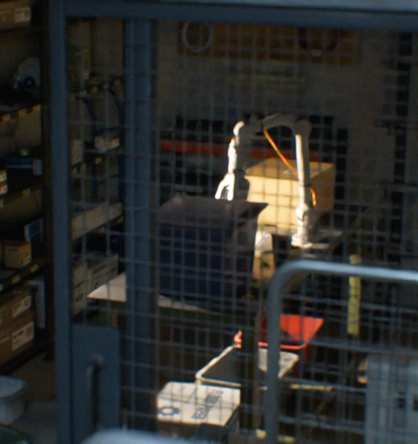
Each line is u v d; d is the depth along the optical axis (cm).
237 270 434.3
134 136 229.1
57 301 238.4
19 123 662.3
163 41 719.2
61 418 244.2
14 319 586.5
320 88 693.7
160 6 217.4
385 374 220.4
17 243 593.9
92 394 241.8
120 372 239.1
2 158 648.8
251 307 416.8
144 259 234.3
